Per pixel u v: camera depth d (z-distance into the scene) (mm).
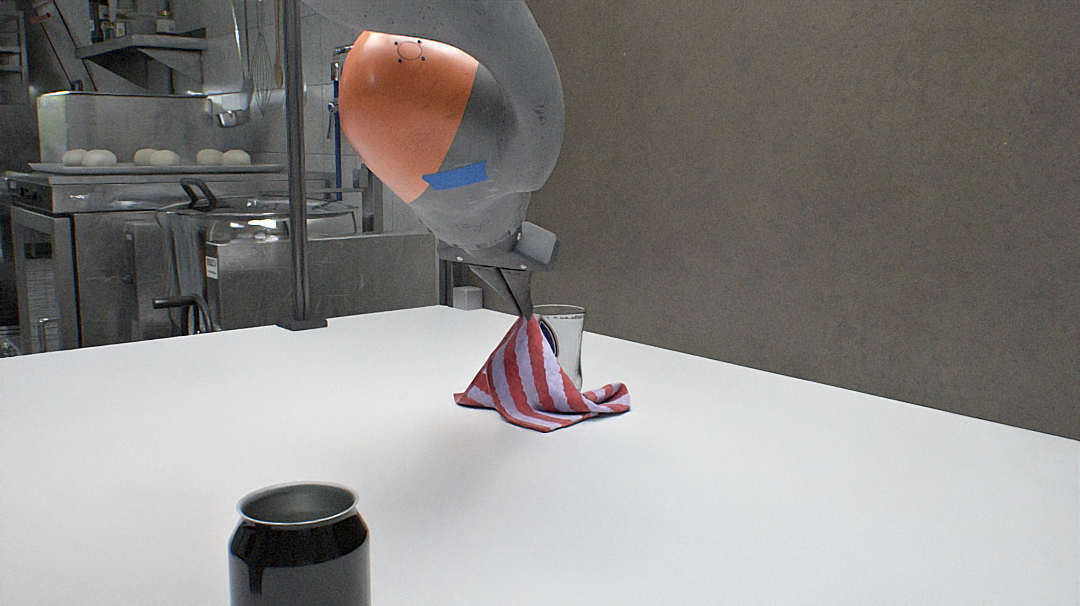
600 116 1431
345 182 2763
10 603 608
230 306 1924
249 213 2046
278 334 1458
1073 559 687
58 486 814
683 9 1292
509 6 649
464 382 1177
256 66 3180
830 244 1156
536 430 981
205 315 1864
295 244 1487
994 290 1012
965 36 1009
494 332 1488
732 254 1270
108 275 2433
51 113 3008
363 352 1339
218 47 3426
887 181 1092
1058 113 947
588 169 1462
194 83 3650
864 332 1133
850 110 1119
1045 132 958
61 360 1275
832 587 640
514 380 1037
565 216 1512
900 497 805
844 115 1125
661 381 1190
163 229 2128
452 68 697
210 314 1871
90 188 2381
